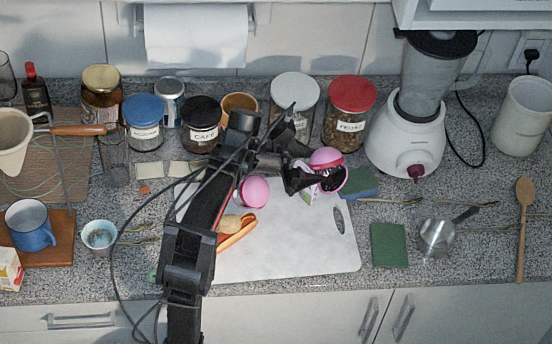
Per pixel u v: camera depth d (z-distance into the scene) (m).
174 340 1.404
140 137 1.752
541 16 1.300
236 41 1.636
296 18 1.760
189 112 1.744
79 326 1.626
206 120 1.734
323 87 1.915
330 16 1.766
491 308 1.829
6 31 1.706
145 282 1.589
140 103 1.749
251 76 1.885
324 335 1.854
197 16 1.610
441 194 1.797
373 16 1.778
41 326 1.679
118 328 1.722
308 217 1.711
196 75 1.870
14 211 1.587
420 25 1.272
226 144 1.434
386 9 1.765
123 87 1.846
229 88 1.885
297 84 1.751
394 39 1.841
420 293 1.734
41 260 1.584
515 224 1.746
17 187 1.703
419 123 1.716
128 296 1.575
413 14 1.251
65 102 1.867
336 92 1.746
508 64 1.941
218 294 1.606
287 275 1.616
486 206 1.783
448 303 1.786
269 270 1.618
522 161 1.882
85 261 1.607
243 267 1.617
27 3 1.652
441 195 1.796
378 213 1.748
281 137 1.464
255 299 1.680
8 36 1.718
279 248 1.654
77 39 1.744
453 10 1.290
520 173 1.858
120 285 1.579
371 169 1.826
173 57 1.658
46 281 1.571
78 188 1.715
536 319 1.901
